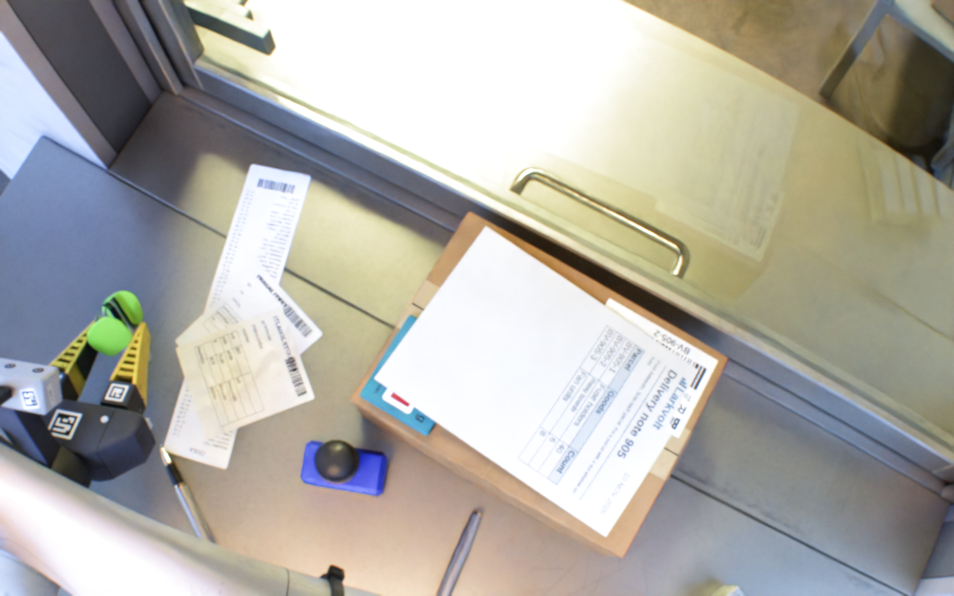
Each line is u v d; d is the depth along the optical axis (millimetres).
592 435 650
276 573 294
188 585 270
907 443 696
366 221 798
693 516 722
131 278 787
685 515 722
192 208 805
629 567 711
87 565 270
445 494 731
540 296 676
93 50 698
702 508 724
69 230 801
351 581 712
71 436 613
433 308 672
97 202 809
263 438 745
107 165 817
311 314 775
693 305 716
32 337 772
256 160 817
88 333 690
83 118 738
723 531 718
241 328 770
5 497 261
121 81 766
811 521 717
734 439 739
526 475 642
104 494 732
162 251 793
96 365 764
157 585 270
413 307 682
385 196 806
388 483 734
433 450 653
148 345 713
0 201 812
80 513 268
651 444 650
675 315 736
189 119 831
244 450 743
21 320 777
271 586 284
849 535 712
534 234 741
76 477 601
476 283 678
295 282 783
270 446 744
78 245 797
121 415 628
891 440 712
